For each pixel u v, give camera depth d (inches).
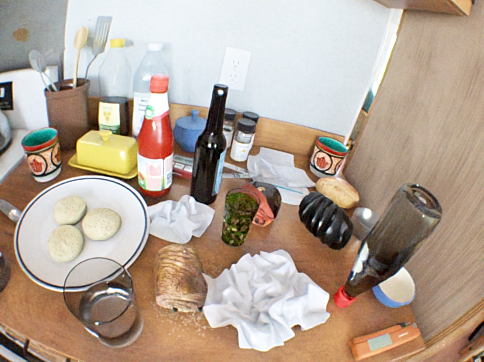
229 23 20.63
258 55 22.90
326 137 26.43
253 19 20.48
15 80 17.45
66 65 20.69
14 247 9.83
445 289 12.21
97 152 17.85
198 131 22.64
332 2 19.15
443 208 14.03
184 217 15.65
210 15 19.95
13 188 14.17
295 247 17.28
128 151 18.34
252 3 19.40
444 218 13.80
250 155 25.59
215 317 11.20
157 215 15.71
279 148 29.04
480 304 8.79
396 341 11.17
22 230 11.16
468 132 11.88
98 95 23.76
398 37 19.08
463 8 8.54
